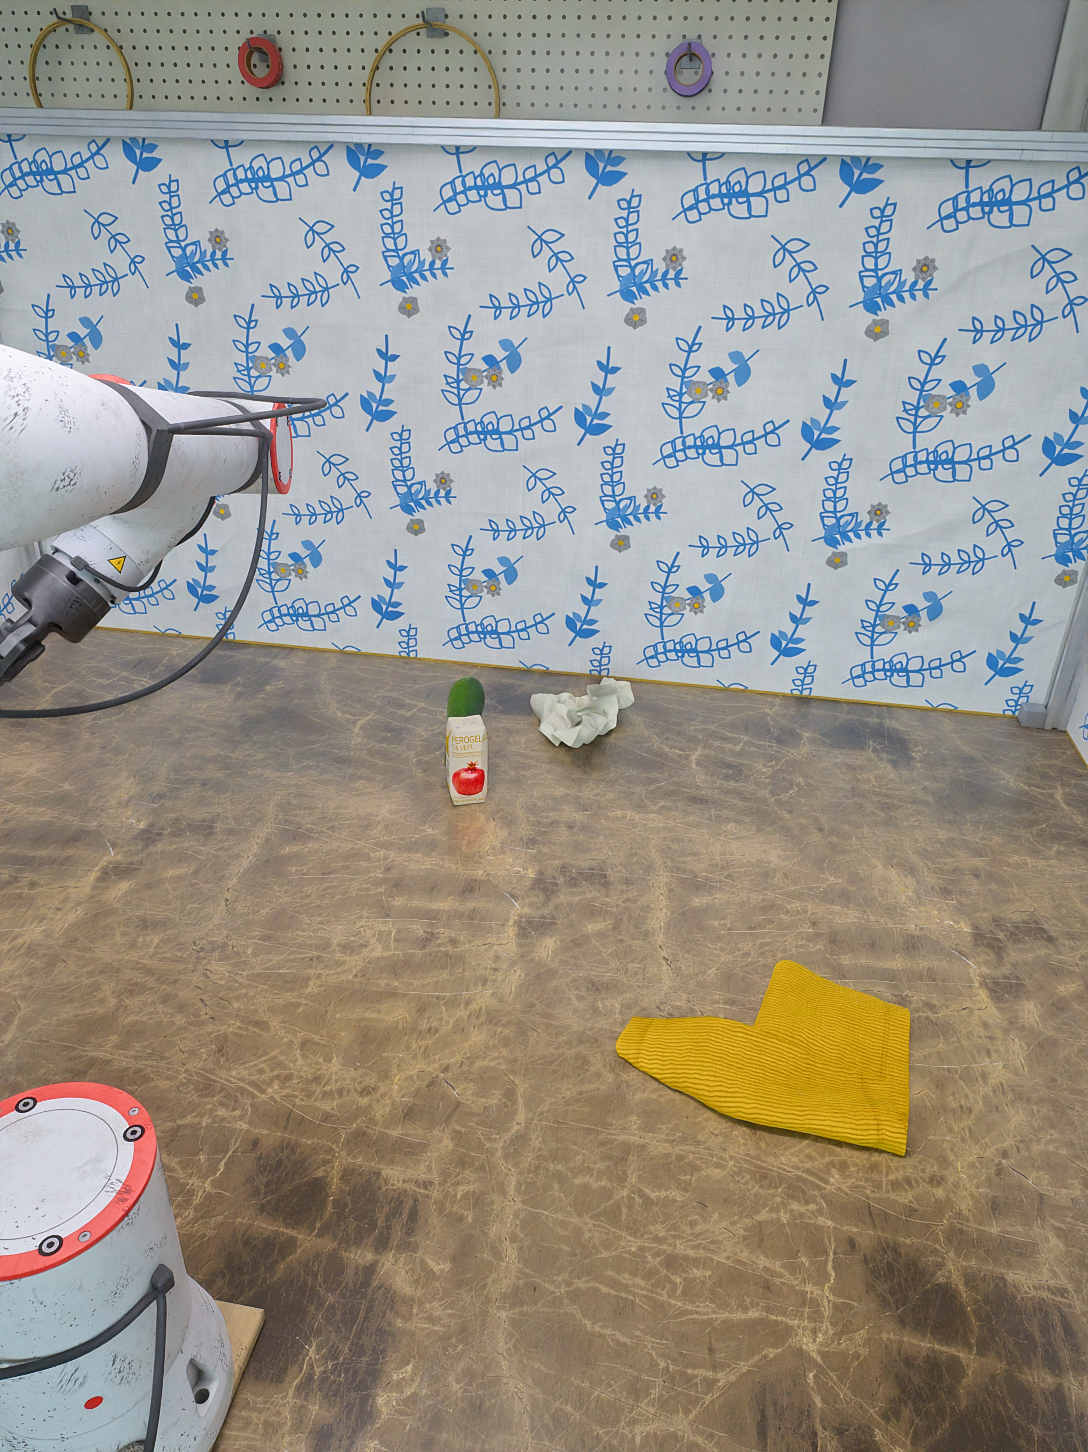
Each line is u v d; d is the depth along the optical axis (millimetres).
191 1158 794
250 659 1586
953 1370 667
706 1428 633
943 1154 815
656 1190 780
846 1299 708
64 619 921
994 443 1311
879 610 1440
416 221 1304
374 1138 814
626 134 1199
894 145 1160
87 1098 569
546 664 1568
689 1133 826
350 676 1543
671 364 1333
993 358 1265
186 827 1185
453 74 1782
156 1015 925
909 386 1297
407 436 1437
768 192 1223
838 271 1249
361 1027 918
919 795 1287
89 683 1500
